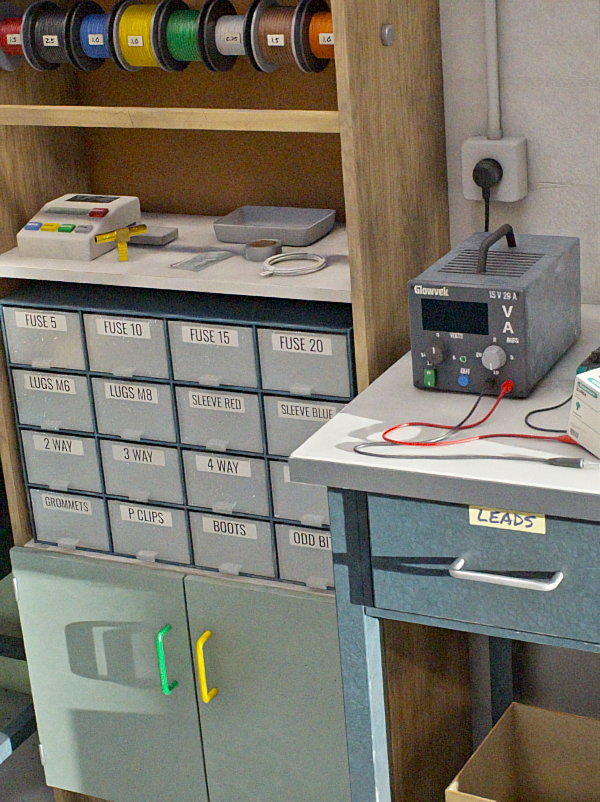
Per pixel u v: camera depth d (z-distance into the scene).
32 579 2.587
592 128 2.273
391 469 1.875
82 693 2.629
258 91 2.470
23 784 2.886
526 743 2.405
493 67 2.280
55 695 2.658
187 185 2.586
